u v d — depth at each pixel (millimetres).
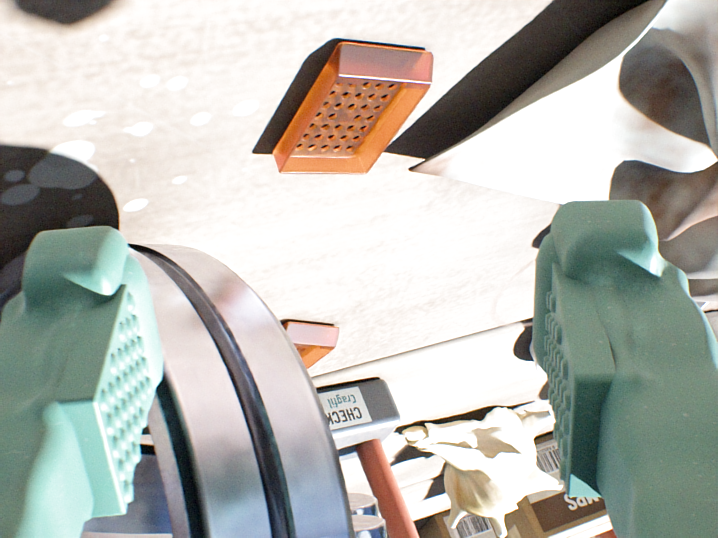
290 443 178
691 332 129
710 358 126
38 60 188
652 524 101
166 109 214
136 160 226
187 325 184
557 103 272
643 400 117
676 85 277
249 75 215
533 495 619
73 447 125
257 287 305
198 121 220
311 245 294
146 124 214
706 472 107
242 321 193
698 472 107
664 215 307
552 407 141
